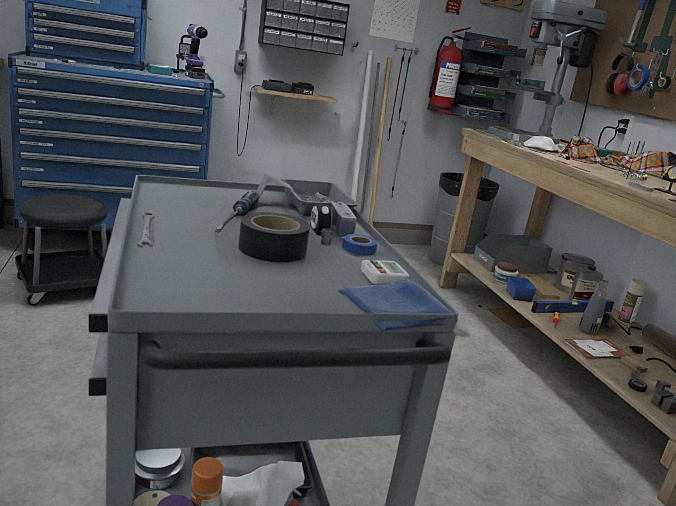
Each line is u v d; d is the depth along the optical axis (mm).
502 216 3773
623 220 1961
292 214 1182
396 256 1013
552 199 3298
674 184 2193
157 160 2847
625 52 2782
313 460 1469
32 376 1944
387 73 3450
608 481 1874
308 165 3567
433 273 3488
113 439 719
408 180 3789
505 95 3556
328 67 3382
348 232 1080
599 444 2063
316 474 1437
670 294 2511
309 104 3427
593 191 2104
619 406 2334
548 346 2766
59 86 2611
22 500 1456
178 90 2731
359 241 1052
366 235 1123
